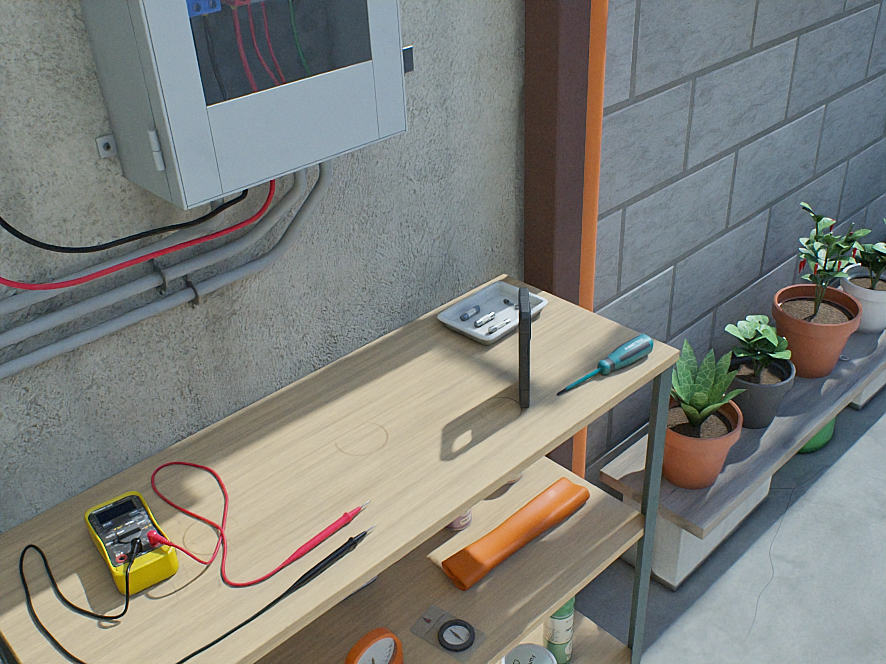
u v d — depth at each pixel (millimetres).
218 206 991
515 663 1551
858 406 2407
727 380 1791
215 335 1138
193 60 837
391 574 1391
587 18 1271
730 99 1822
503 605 1329
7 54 849
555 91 1291
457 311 1378
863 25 2131
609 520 1468
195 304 1084
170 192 899
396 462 1098
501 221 1453
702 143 1808
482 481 1061
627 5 1478
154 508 1048
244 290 1144
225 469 1102
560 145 1334
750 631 1820
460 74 1270
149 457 1129
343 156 1177
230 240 1102
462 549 1386
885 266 2242
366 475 1080
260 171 933
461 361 1280
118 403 1075
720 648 1789
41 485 1043
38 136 897
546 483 1552
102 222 977
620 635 1827
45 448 1029
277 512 1032
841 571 1942
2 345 930
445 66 1244
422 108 1243
